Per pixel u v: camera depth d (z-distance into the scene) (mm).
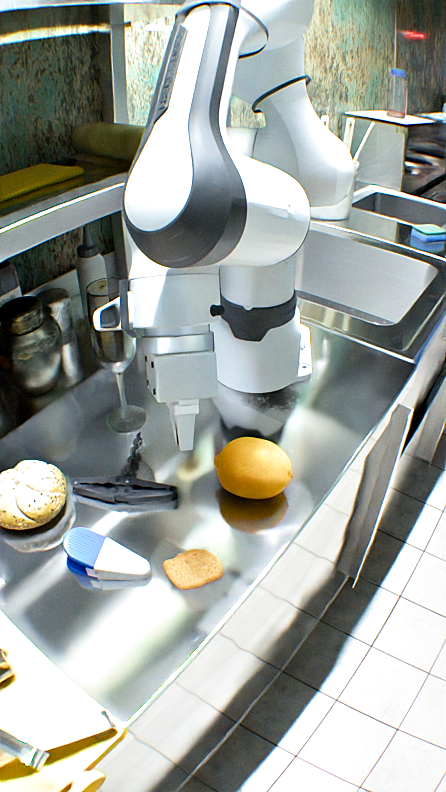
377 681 1165
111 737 360
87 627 474
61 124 858
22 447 691
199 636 471
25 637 438
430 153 1982
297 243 429
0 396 785
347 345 893
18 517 547
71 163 829
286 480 592
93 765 342
